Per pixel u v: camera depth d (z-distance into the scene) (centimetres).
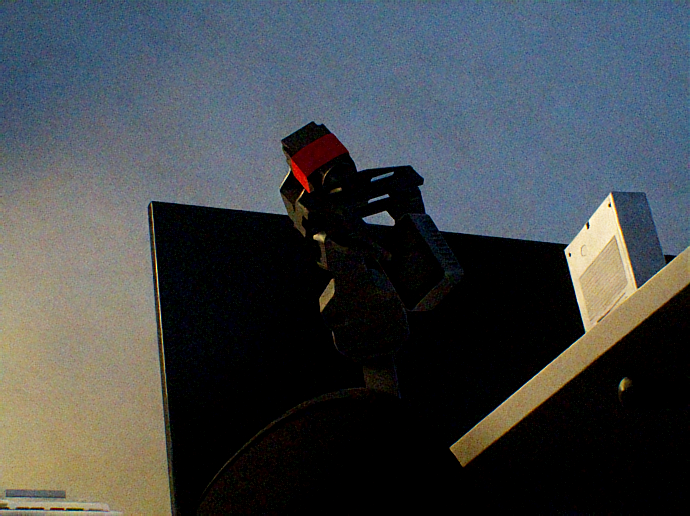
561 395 124.7
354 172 184.6
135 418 304.3
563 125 394.6
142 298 318.5
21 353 301.2
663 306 113.9
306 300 279.6
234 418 263.6
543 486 141.3
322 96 366.1
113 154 333.3
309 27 375.4
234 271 275.9
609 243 141.4
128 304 316.4
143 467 299.8
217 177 341.7
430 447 129.4
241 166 345.9
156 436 304.2
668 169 402.5
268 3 373.8
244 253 278.4
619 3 427.7
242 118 352.8
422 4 395.5
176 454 256.3
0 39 336.2
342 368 276.7
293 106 360.8
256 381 268.4
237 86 356.9
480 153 377.9
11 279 308.3
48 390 299.7
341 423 134.4
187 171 339.1
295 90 363.5
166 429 258.9
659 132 408.2
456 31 395.7
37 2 345.3
